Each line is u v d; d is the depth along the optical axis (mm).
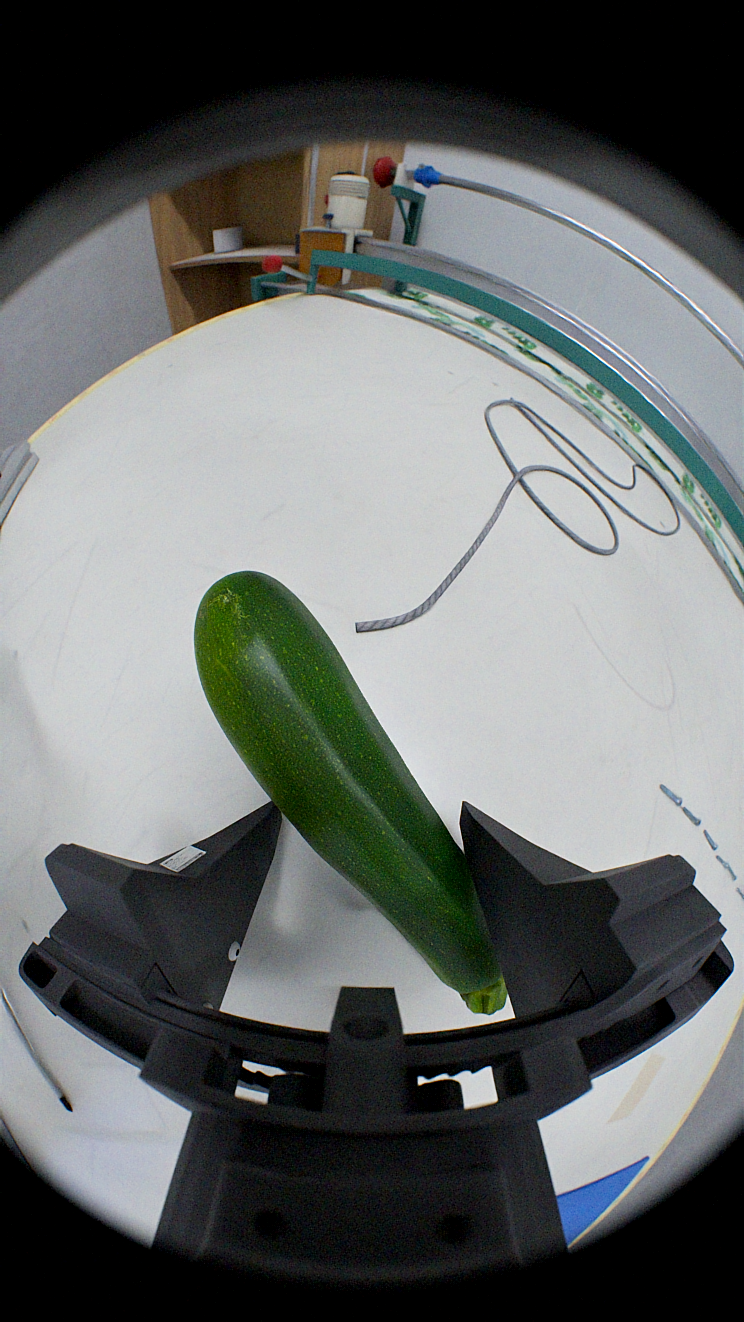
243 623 90
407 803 97
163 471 171
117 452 175
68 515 153
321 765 88
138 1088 64
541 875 64
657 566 223
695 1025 94
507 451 224
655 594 208
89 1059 62
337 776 89
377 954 113
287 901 116
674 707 176
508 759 146
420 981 111
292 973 106
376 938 116
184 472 173
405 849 90
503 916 75
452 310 445
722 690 198
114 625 137
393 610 160
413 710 147
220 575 153
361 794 90
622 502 244
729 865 141
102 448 175
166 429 186
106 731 123
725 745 179
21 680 118
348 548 168
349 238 269
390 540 173
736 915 130
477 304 251
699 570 252
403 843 90
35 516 150
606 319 340
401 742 142
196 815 120
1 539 140
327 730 90
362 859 89
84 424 185
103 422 187
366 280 513
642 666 180
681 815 151
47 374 389
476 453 214
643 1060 89
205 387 208
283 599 100
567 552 197
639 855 140
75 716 121
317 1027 99
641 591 204
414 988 110
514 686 158
